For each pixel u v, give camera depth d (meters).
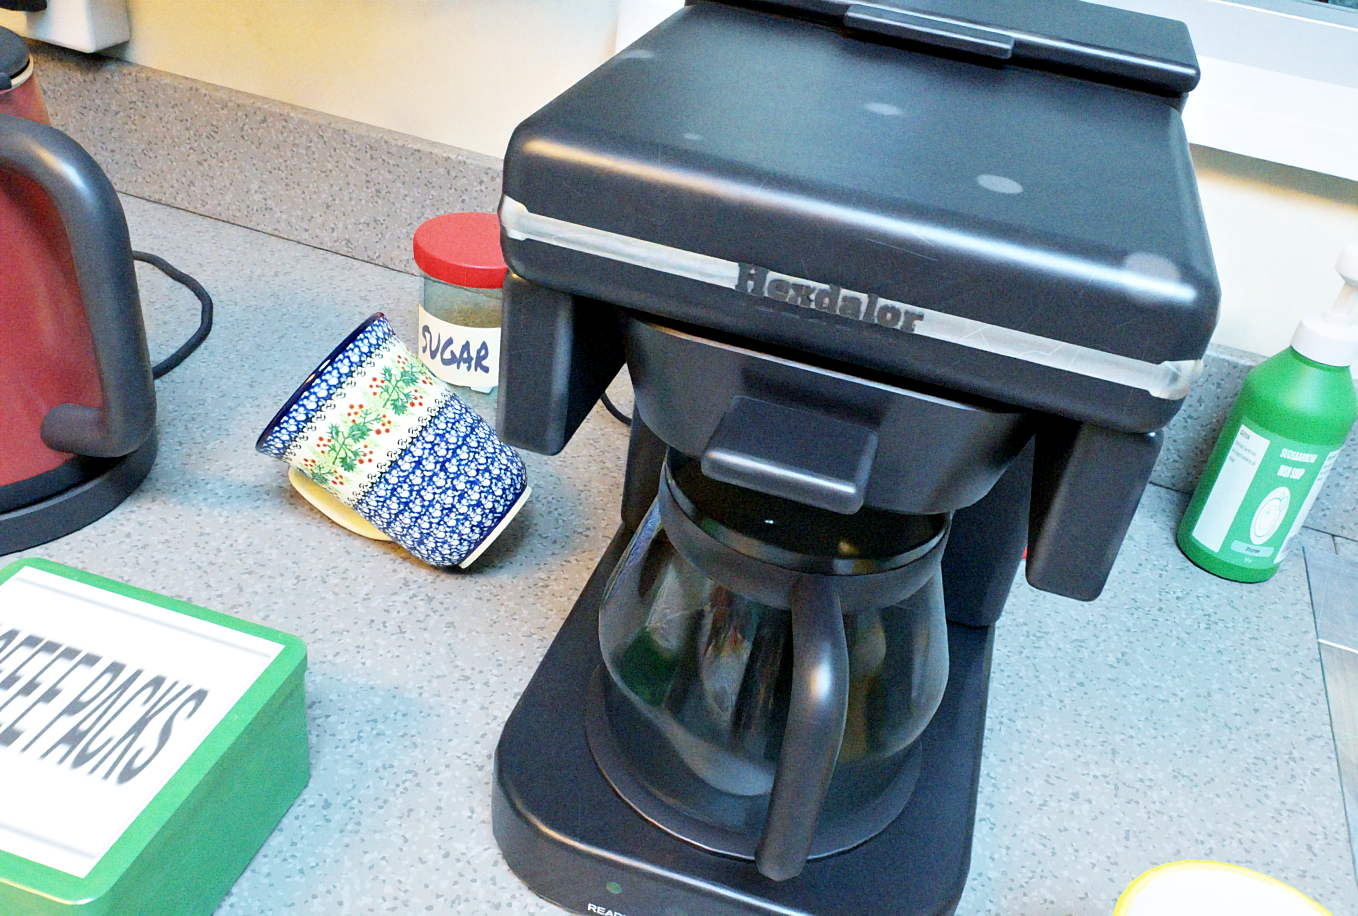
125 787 0.395
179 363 0.749
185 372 0.742
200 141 0.889
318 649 0.564
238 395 0.729
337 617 0.583
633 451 0.571
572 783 0.463
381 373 0.572
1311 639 0.674
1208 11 0.741
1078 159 0.353
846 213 0.304
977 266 0.300
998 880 0.507
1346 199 0.686
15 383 0.564
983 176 0.329
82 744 0.407
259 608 0.581
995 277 0.300
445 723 0.537
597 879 0.444
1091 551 0.343
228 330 0.790
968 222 0.302
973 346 0.310
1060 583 0.351
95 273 0.512
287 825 0.481
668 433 0.371
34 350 0.567
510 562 0.635
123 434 0.557
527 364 0.361
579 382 0.376
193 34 0.869
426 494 0.575
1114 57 0.424
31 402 0.574
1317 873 0.534
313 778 0.502
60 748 0.405
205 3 0.854
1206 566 0.710
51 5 0.844
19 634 0.444
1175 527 0.750
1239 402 0.677
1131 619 0.667
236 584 0.592
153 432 0.658
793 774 0.366
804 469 0.314
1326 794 0.575
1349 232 0.694
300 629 0.573
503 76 0.810
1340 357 0.639
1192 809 0.555
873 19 0.425
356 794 0.499
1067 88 0.418
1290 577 0.722
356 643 0.570
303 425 0.562
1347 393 0.648
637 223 0.317
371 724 0.531
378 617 0.587
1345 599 0.708
